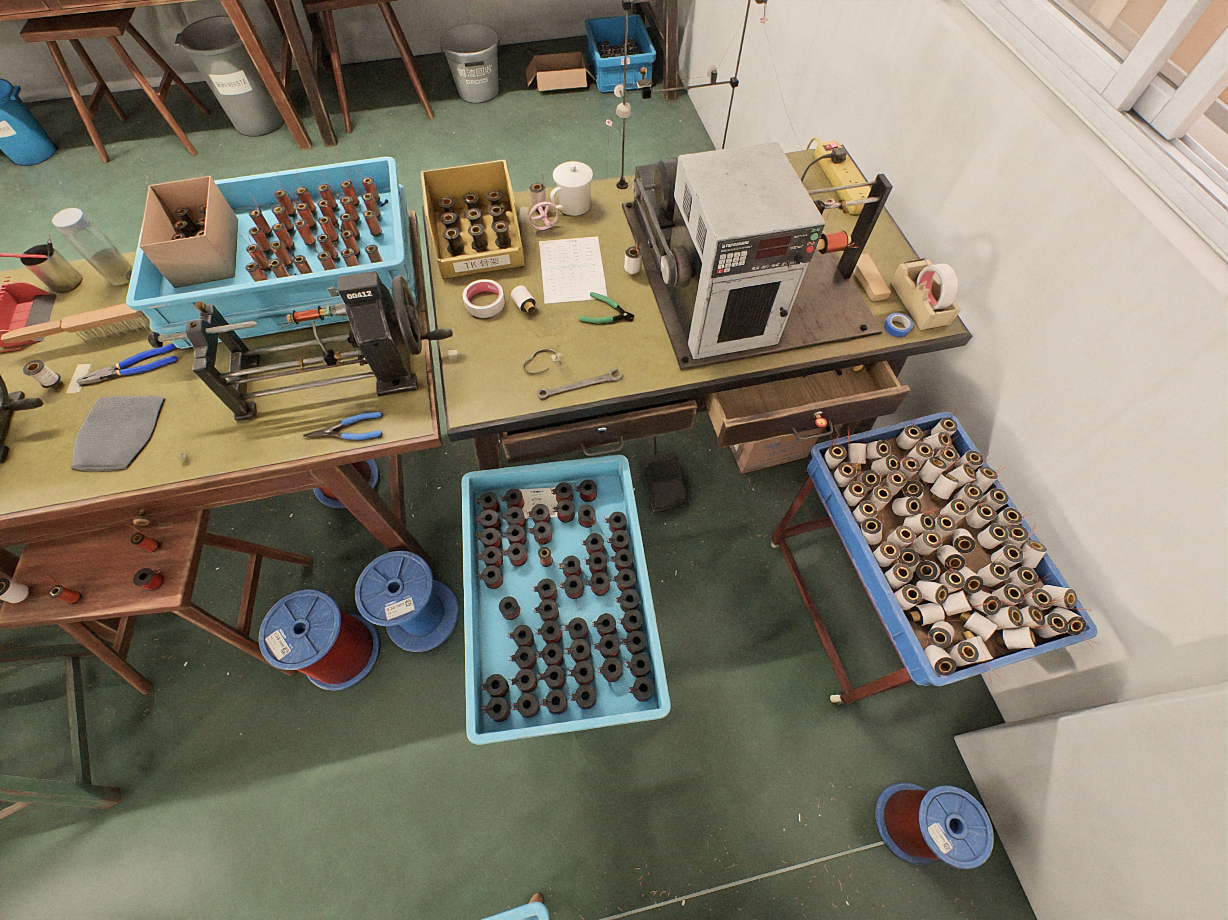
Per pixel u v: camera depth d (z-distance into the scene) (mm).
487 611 1260
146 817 1540
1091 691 1344
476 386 1286
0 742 1626
